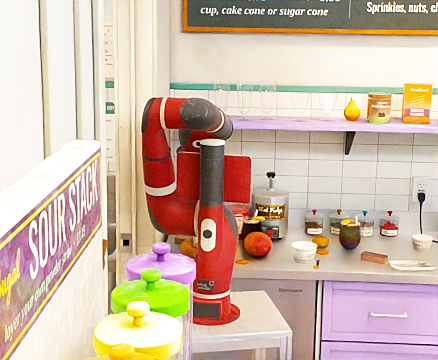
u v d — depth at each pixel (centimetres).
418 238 330.3
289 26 337.6
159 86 308.6
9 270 66.3
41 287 76.8
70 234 88.7
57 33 143.4
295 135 350.9
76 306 93.4
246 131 351.2
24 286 70.9
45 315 78.9
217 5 336.8
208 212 252.0
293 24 337.4
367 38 341.8
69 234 88.2
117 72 283.1
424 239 330.0
